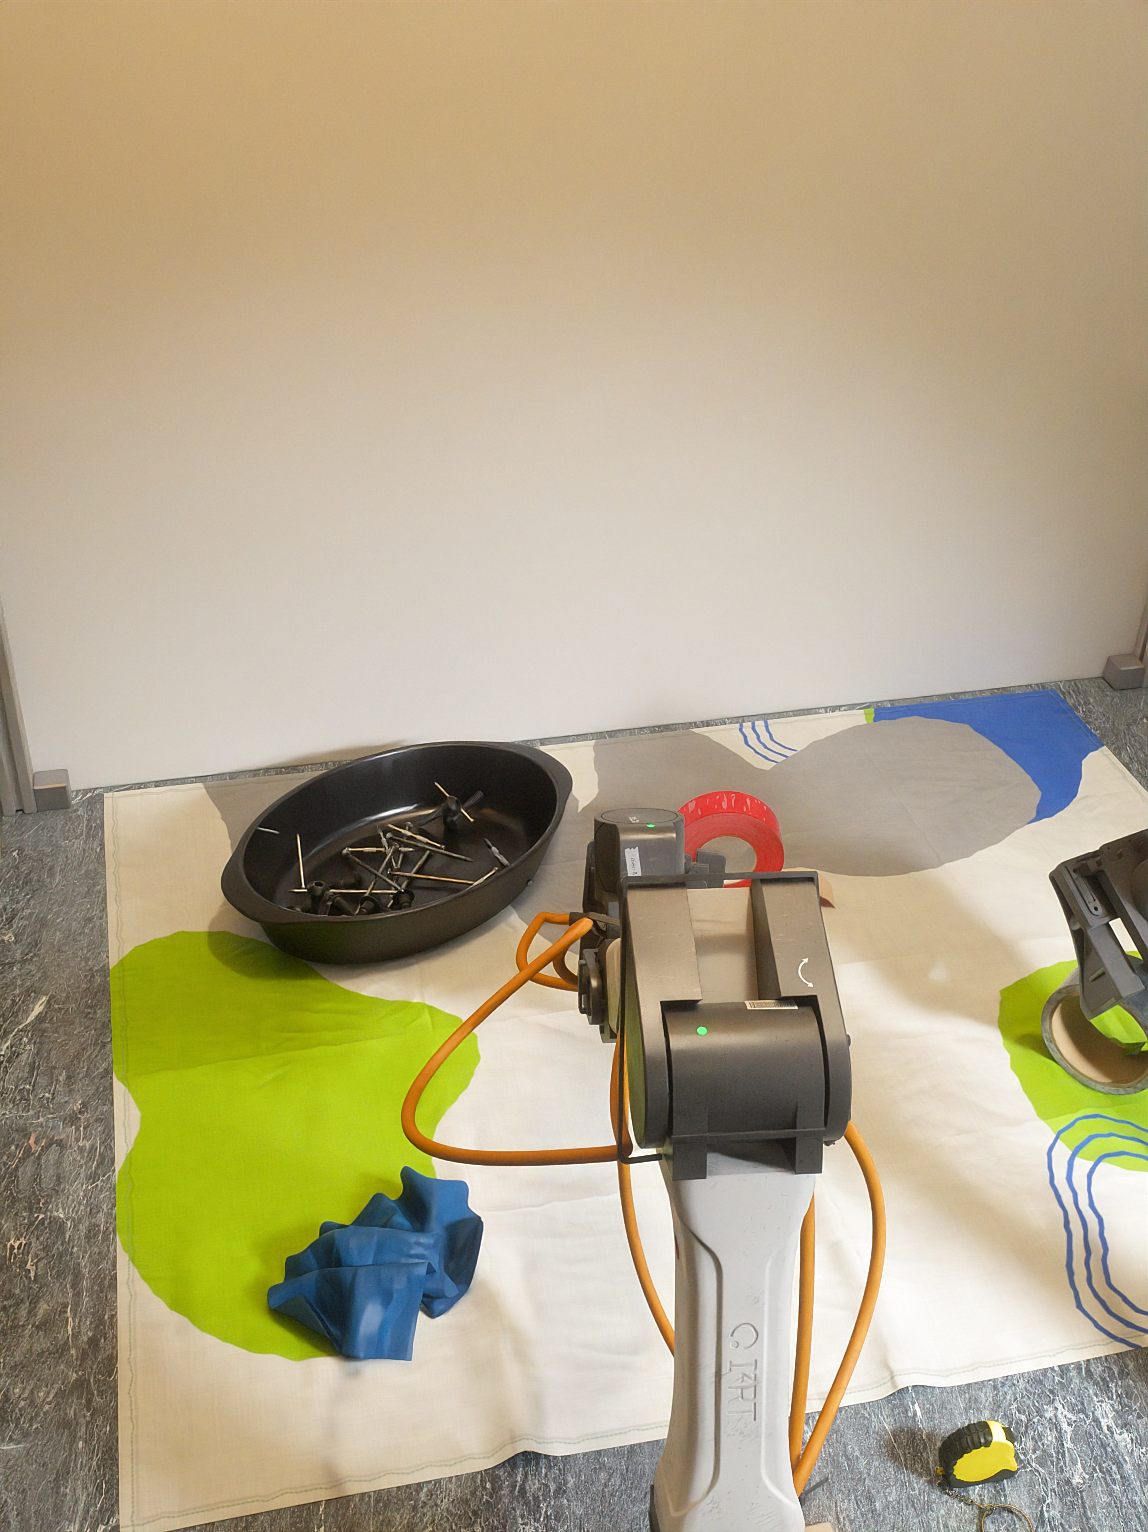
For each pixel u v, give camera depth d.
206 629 1.476
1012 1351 1.065
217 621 1.474
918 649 1.680
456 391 1.407
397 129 1.277
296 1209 1.141
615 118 1.312
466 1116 1.216
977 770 1.606
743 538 1.557
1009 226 1.444
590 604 1.557
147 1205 1.140
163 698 1.505
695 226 1.377
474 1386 1.031
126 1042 1.269
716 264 1.399
